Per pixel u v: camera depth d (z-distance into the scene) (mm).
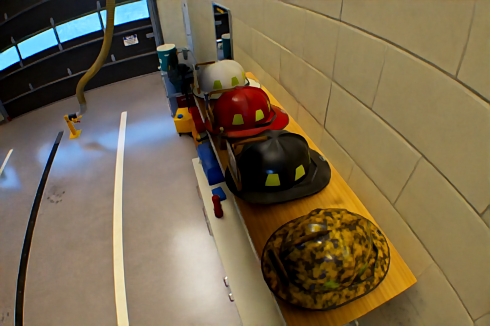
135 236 2463
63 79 4665
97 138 3765
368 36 573
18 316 1687
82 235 2462
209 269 2200
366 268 600
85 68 4771
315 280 534
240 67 1340
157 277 2143
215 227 1489
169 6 4614
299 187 821
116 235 2470
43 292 1939
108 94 4926
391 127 602
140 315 1878
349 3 588
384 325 783
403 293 665
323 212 593
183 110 3592
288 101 1182
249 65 1584
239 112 1015
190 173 3093
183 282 2110
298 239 521
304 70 953
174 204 2756
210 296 2015
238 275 1267
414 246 599
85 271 2155
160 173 3116
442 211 487
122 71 5158
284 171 770
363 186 787
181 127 3501
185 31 4842
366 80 640
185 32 4876
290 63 1046
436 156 478
